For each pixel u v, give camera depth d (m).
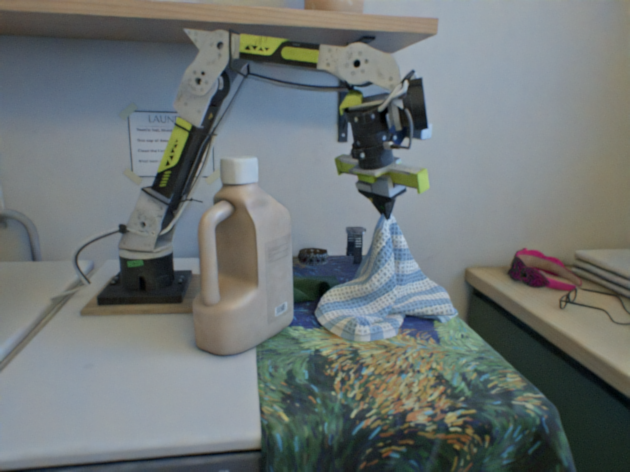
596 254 1.214
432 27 0.877
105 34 0.966
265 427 0.497
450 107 1.196
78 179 1.099
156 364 0.623
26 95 1.039
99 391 0.559
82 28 0.905
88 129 1.076
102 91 1.060
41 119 1.055
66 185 1.099
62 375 0.592
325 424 0.506
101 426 0.496
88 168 1.097
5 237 1.106
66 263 1.038
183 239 1.173
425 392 0.572
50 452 0.460
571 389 0.913
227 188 0.642
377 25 0.860
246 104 1.116
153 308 0.781
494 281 1.198
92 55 1.039
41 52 1.022
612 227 1.360
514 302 1.077
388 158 0.707
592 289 1.156
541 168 1.278
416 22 0.870
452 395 0.566
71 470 0.467
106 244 1.147
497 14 1.155
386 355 0.660
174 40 1.021
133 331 0.717
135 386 0.571
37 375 0.590
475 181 1.257
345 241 1.242
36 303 0.815
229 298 0.644
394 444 0.512
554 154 1.273
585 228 1.347
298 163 1.171
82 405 0.531
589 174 1.305
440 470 0.529
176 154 0.748
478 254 1.314
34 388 0.562
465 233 1.291
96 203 1.119
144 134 1.095
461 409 0.536
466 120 1.211
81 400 0.541
